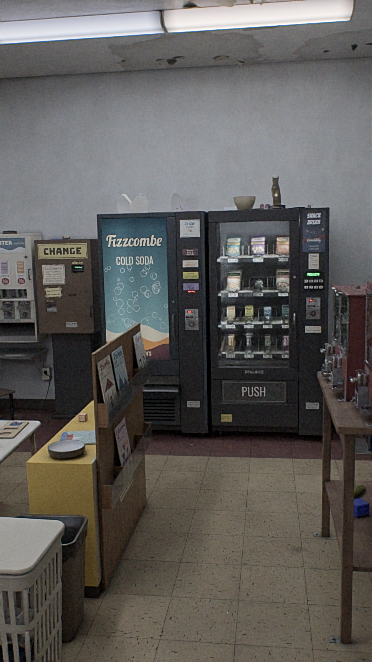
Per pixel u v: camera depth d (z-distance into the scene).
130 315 4.889
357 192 5.321
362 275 5.422
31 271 5.508
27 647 1.989
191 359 4.877
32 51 4.809
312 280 4.650
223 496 3.885
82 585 2.607
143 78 5.409
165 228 4.747
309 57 5.137
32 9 3.939
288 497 3.849
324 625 2.578
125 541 3.260
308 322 4.713
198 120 5.402
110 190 5.597
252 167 5.404
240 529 3.442
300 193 5.384
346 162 5.296
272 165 5.379
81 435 3.068
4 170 5.696
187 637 2.521
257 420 4.883
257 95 5.307
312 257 4.634
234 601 2.762
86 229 5.681
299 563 3.071
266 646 2.454
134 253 4.809
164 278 4.808
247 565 3.063
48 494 2.758
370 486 3.194
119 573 3.015
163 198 5.546
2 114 5.619
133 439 3.457
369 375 2.435
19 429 3.653
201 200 5.504
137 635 2.540
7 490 4.054
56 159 5.618
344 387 2.704
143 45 4.721
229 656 2.401
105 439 2.864
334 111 5.246
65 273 5.368
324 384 2.965
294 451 4.668
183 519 3.580
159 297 4.836
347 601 2.429
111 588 2.887
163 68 5.371
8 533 2.164
